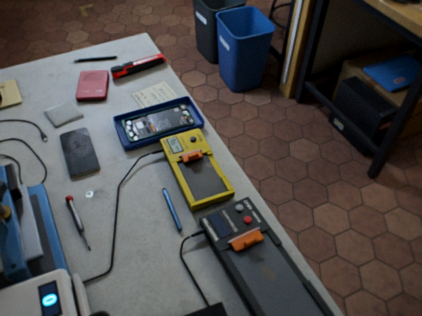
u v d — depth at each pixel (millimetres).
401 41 2432
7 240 646
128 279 709
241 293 677
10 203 695
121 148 921
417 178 1947
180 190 838
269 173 1983
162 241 758
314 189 1913
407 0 1485
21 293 589
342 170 1988
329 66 2306
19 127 973
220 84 2456
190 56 2659
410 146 2088
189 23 2937
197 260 731
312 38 2005
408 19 1434
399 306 1536
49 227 758
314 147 2094
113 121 965
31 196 803
